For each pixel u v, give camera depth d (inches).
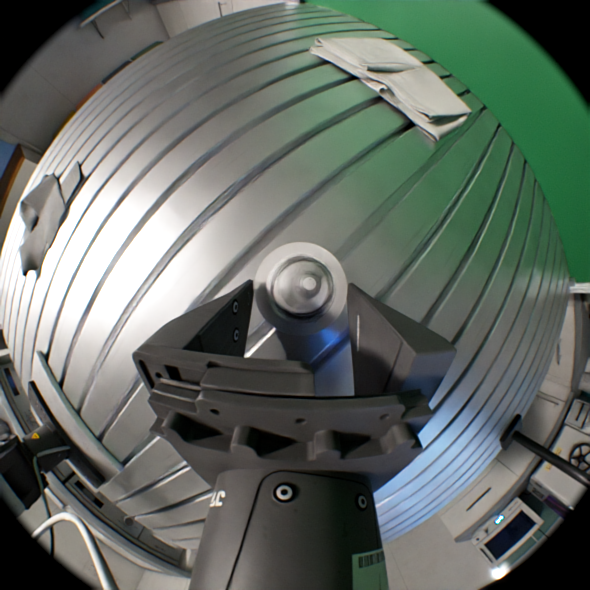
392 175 5.30
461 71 4.51
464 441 5.79
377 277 5.36
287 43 4.93
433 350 2.07
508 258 5.61
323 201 5.25
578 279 5.12
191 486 5.33
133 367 5.15
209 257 5.17
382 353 2.86
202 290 5.19
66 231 4.84
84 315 5.13
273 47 4.92
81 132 4.62
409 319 2.91
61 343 4.95
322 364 5.48
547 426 10.51
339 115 5.28
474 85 4.74
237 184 5.27
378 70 4.78
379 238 5.33
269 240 5.69
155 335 2.28
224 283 5.67
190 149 5.03
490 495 11.31
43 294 4.83
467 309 5.53
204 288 5.19
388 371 2.60
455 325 5.52
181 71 4.81
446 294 5.62
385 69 4.72
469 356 5.59
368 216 5.30
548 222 5.86
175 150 5.01
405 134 5.28
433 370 2.13
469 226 5.46
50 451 2.82
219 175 5.11
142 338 5.15
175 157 5.02
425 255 5.40
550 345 6.10
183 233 5.16
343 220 5.28
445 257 5.44
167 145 4.99
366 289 5.35
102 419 5.12
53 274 4.94
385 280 5.37
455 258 5.46
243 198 5.16
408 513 5.88
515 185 5.60
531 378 6.01
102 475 4.63
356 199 5.28
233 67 4.92
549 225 5.87
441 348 2.09
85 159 4.84
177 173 5.05
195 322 2.71
